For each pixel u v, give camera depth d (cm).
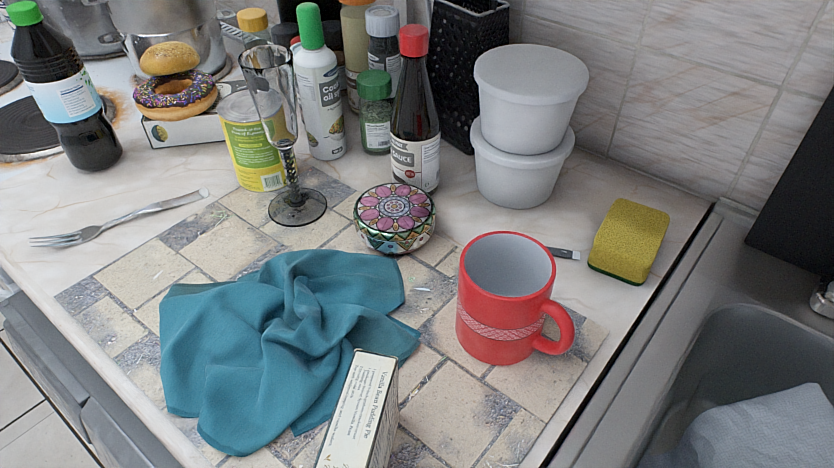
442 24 66.0
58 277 56.5
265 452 42.8
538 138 57.0
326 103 65.6
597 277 56.6
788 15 50.5
